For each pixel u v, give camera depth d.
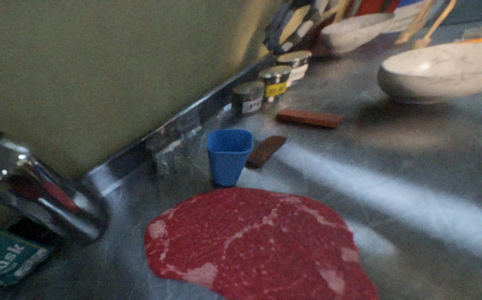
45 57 0.232
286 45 0.312
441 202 0.183
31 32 0.212
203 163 0.350
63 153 0.319
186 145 0.414
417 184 0.202
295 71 0.412
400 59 0.294
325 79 0.408
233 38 0.388
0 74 0.218
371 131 0.271
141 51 0.295
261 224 0.214
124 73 0.300
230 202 0.250
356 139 0.270
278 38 0.345
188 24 0.314
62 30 0.227
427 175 0.205
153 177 0.373
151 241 0.251
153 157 0.416
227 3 0.333
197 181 0.322
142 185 0.367
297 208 0.214
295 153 0.291
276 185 0.262
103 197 0.384
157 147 0.407
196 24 0.322
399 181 0.210
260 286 0.174
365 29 0.404
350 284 0.154
